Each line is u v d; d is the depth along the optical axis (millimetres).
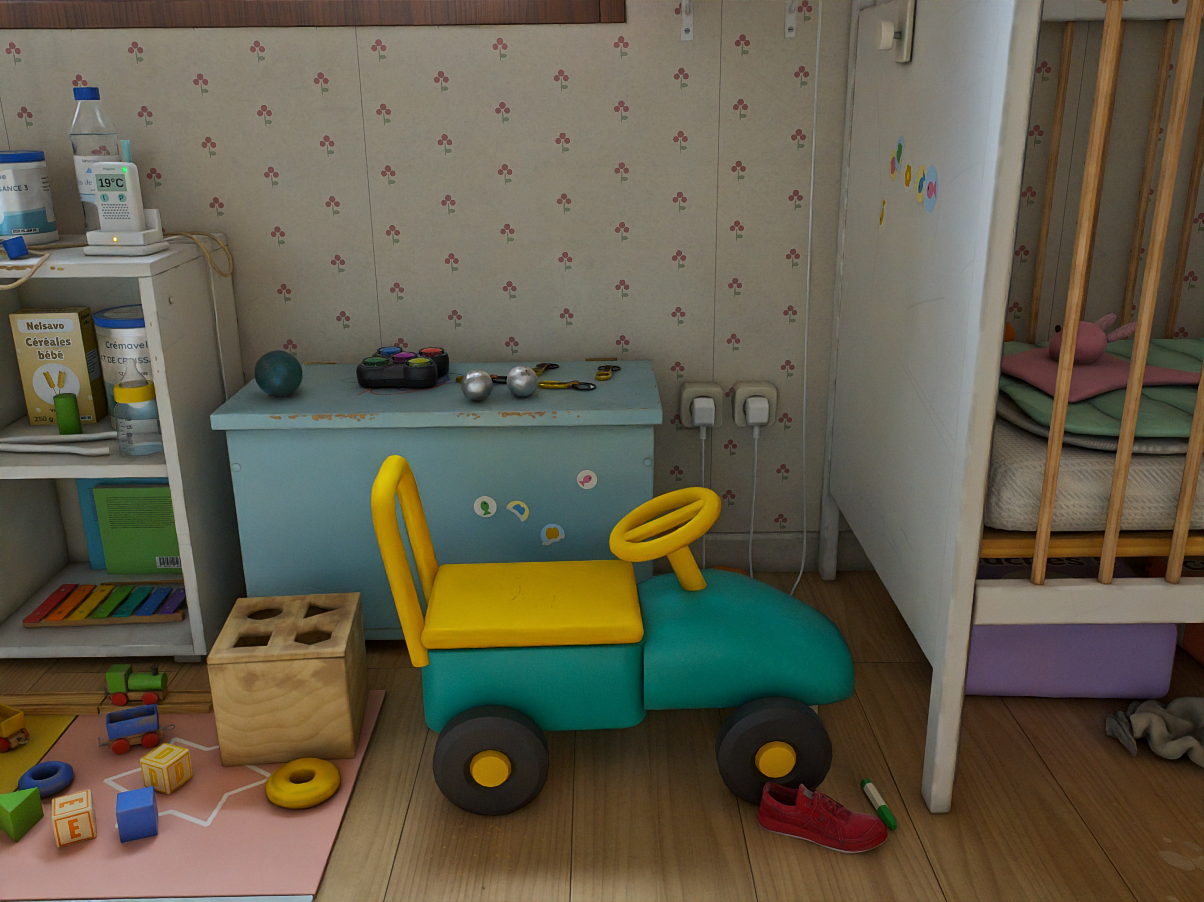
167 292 1423
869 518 1486
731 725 1207
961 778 1285
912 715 1414
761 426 1724
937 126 1172
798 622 1273
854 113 1545
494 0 1549
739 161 1629
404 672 1535
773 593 1320
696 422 1690
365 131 1615
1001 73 979
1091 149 1000
